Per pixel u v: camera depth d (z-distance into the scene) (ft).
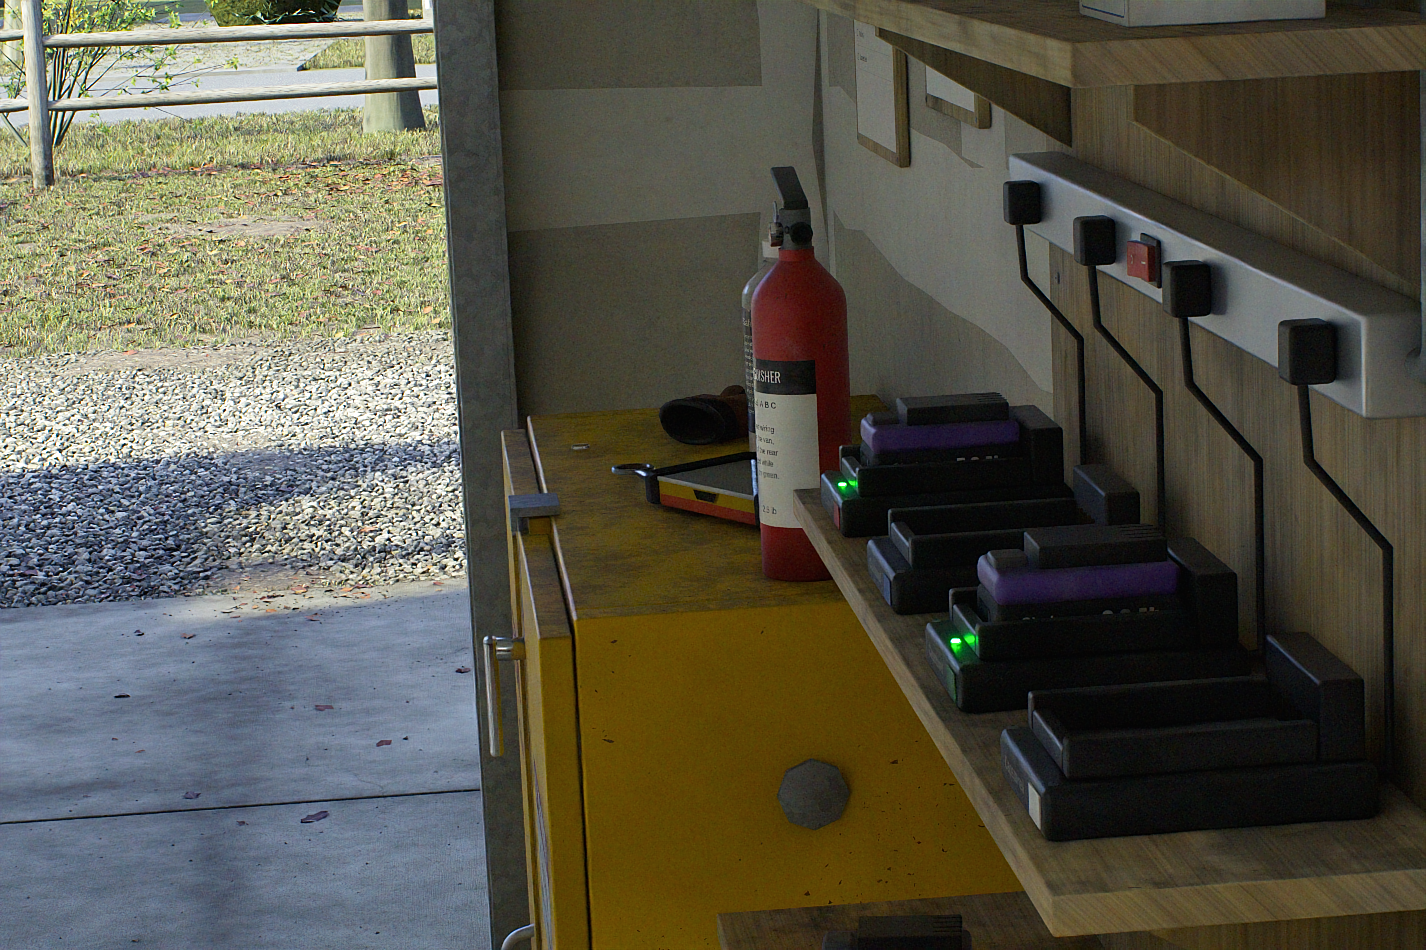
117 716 23.137
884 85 11.786
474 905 18.514
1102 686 5.934
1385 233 5.458
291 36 66.272
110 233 56.716
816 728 9.320
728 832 9.351
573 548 10.154
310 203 60.496
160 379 39.104
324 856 19.580
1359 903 5.352
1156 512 7.653
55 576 28.085
